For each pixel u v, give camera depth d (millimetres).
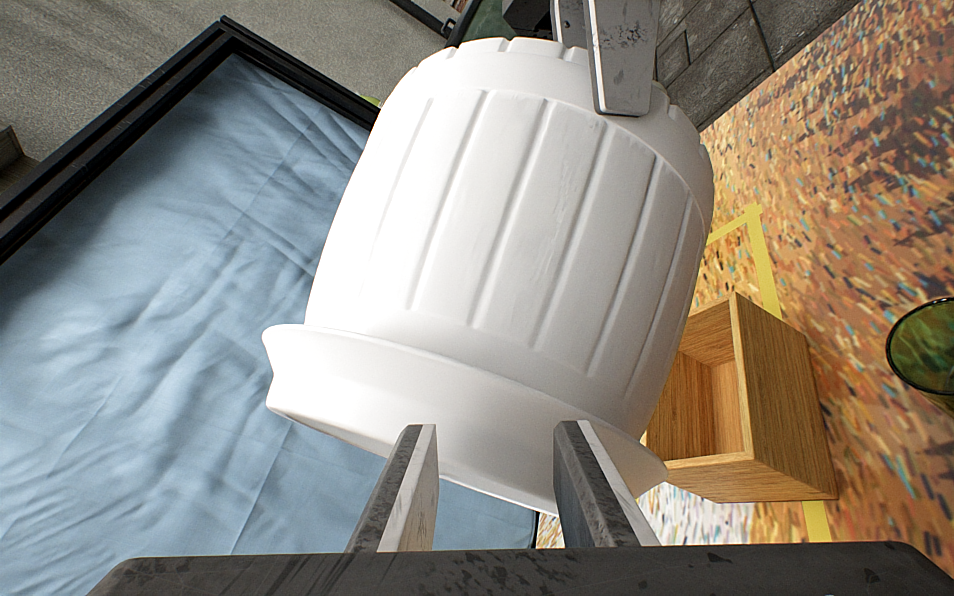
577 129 169
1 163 1276
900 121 518
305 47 2121
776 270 576
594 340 154
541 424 134
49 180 605
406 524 73
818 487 400
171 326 641
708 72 2310
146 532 535
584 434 105
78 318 587
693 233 194
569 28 187
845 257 504
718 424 545
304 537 603
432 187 164
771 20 2031
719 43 2341
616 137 173
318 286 186
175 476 563
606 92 167
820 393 463
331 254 186
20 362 547
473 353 144
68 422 542
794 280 547
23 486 501
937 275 419
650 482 169
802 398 447
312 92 924
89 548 505
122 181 688
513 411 132
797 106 672
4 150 1264
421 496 89
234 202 769
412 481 85
